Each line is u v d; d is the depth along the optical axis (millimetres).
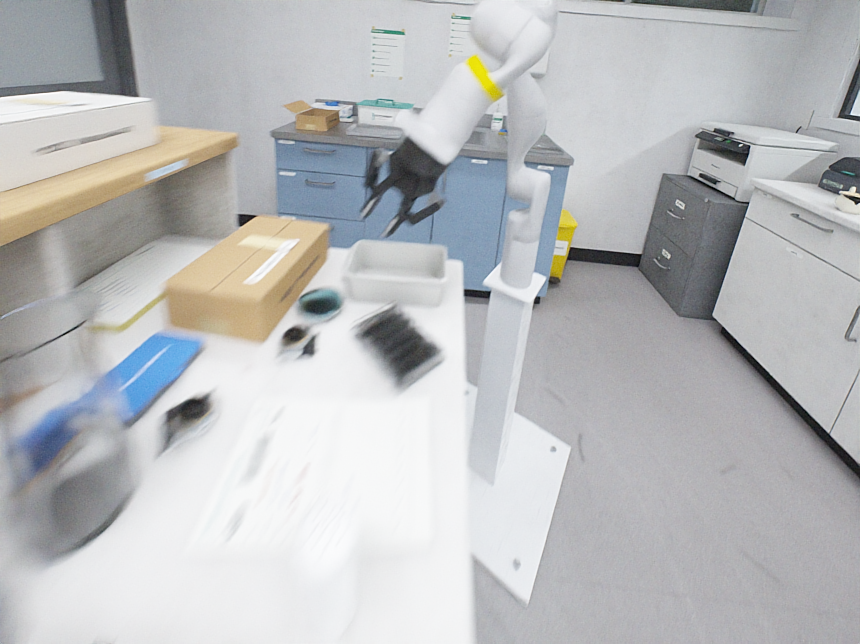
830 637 888
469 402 1399
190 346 483
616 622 882
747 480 1220
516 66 430
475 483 1134
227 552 306
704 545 1042
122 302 558
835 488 1219
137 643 257
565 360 1652
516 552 983
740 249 1756
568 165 1734
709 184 2054
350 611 270
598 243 2463
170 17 2226
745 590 957
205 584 288
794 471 1261
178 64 2299
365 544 318
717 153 2095
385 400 449
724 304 1822
